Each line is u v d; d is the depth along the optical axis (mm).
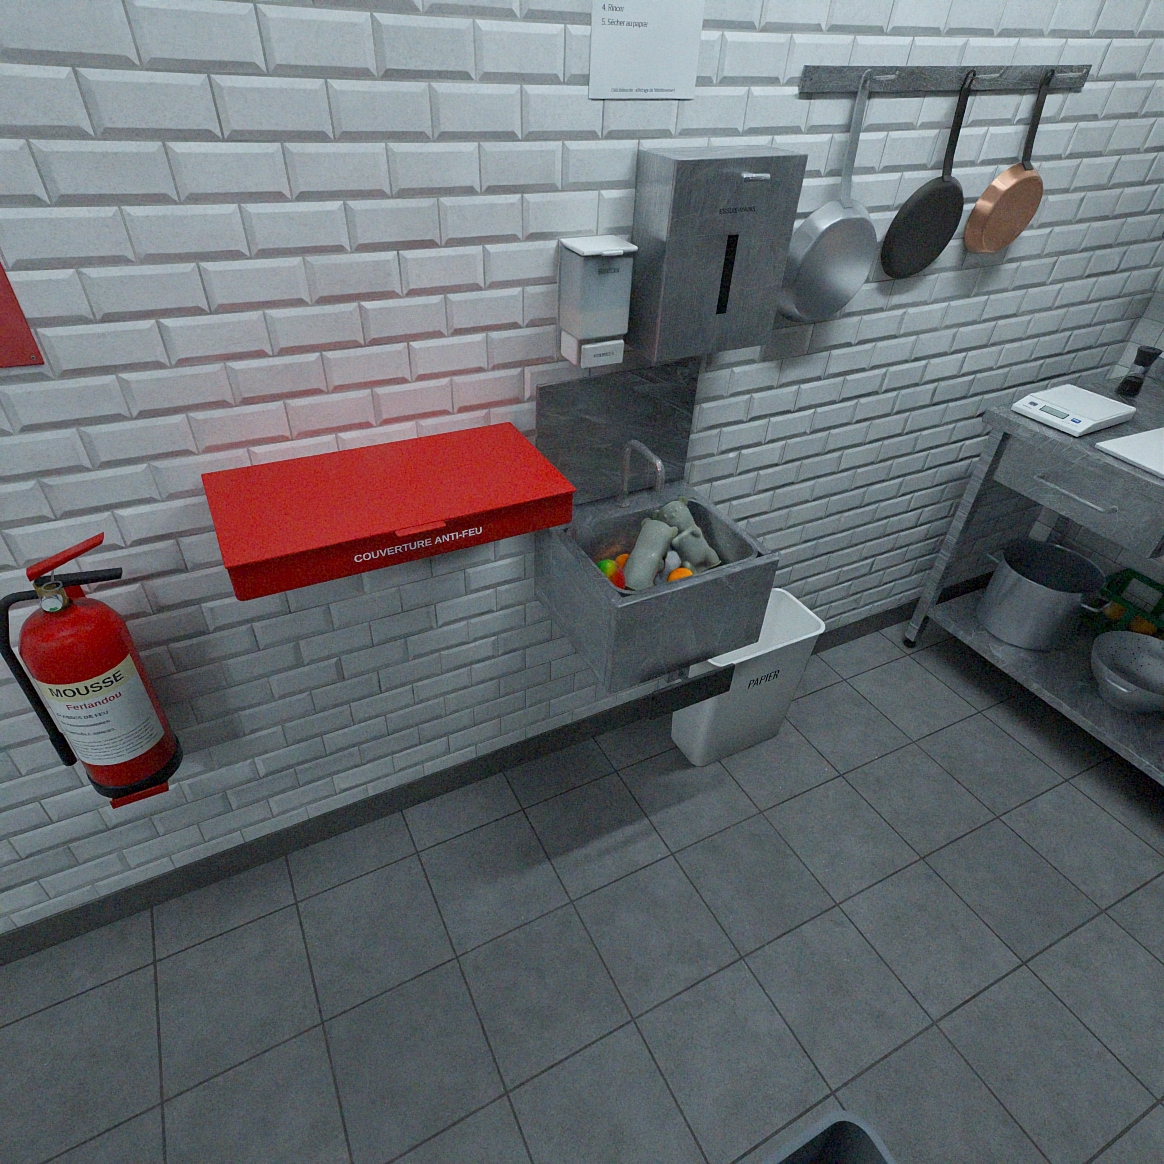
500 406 1482
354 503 1229
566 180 1297
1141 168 1988
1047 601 2278
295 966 1703
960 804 2145
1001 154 1734
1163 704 2078
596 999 1673
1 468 1147
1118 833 2099
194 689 1521
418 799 2042
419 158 1172
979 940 1830
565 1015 1644
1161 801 2195
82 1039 1578
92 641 1204
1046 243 1980
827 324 1775
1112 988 1761
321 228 1163
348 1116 1486
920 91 1537
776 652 1991
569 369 1509
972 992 1732
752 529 2078
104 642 1218
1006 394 2285
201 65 998
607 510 1693
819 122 1467
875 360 1924
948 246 1818
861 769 2227
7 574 1236
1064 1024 1691
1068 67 1678
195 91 1009
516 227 1301
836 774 2207
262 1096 1507
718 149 1359
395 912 1810
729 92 1348
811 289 1621
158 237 1076
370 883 1866
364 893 1845
